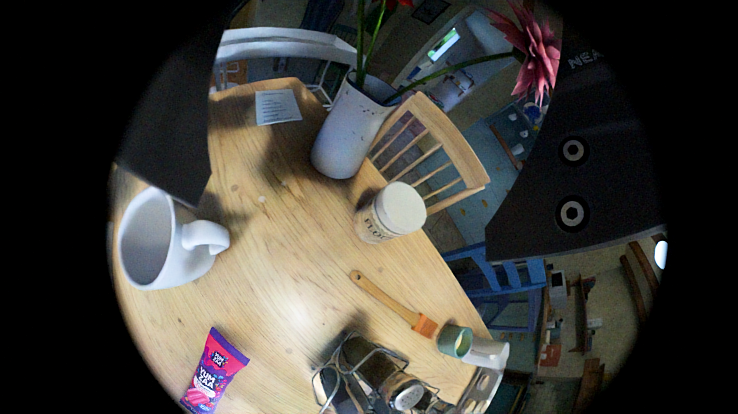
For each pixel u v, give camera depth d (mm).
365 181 265
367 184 266
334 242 204
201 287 86
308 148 222
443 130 397
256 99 175
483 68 2169
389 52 1175
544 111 636
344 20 573
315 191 210
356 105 127
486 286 1859
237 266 124
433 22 634
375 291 204
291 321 140
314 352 137
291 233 176
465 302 319
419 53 1055
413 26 765
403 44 1016
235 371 58
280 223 171
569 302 949
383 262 236
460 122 1381
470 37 1380
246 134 162
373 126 161
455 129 372
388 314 211
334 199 224
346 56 502
